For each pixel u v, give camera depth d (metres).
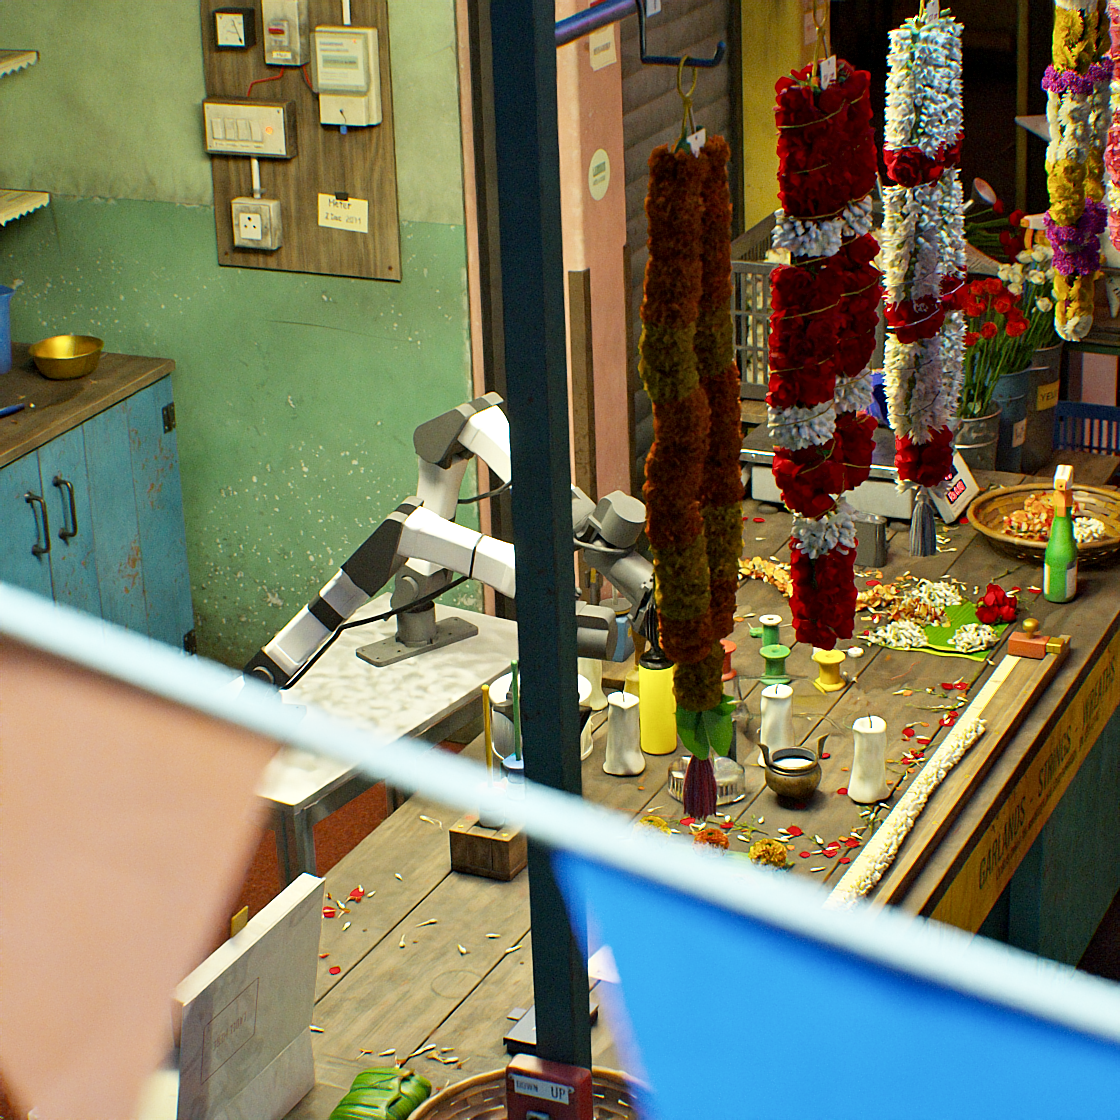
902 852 3.606
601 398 5.277
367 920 3.514
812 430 2.755
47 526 5.149
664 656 3.887
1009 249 6.046
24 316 5.731
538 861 2.471
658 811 3.773
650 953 0.421
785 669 4.198
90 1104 0.493
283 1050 3.062
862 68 11.829
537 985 2.526
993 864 3.816
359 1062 3.192
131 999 0.472
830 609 2.898
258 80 5.249
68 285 5.649
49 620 0.450
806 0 6.030
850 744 3.945
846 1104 0.416
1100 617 4.340
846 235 2.781
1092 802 4.489
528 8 2.159
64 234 5.605
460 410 4.006
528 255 2.243
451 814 3.786
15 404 5.306
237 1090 2.972
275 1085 3.059
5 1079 4.483
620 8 2.337
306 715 0.434
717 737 2.619
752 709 4.069
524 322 2.269
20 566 5.152
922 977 0.405
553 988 2.519
